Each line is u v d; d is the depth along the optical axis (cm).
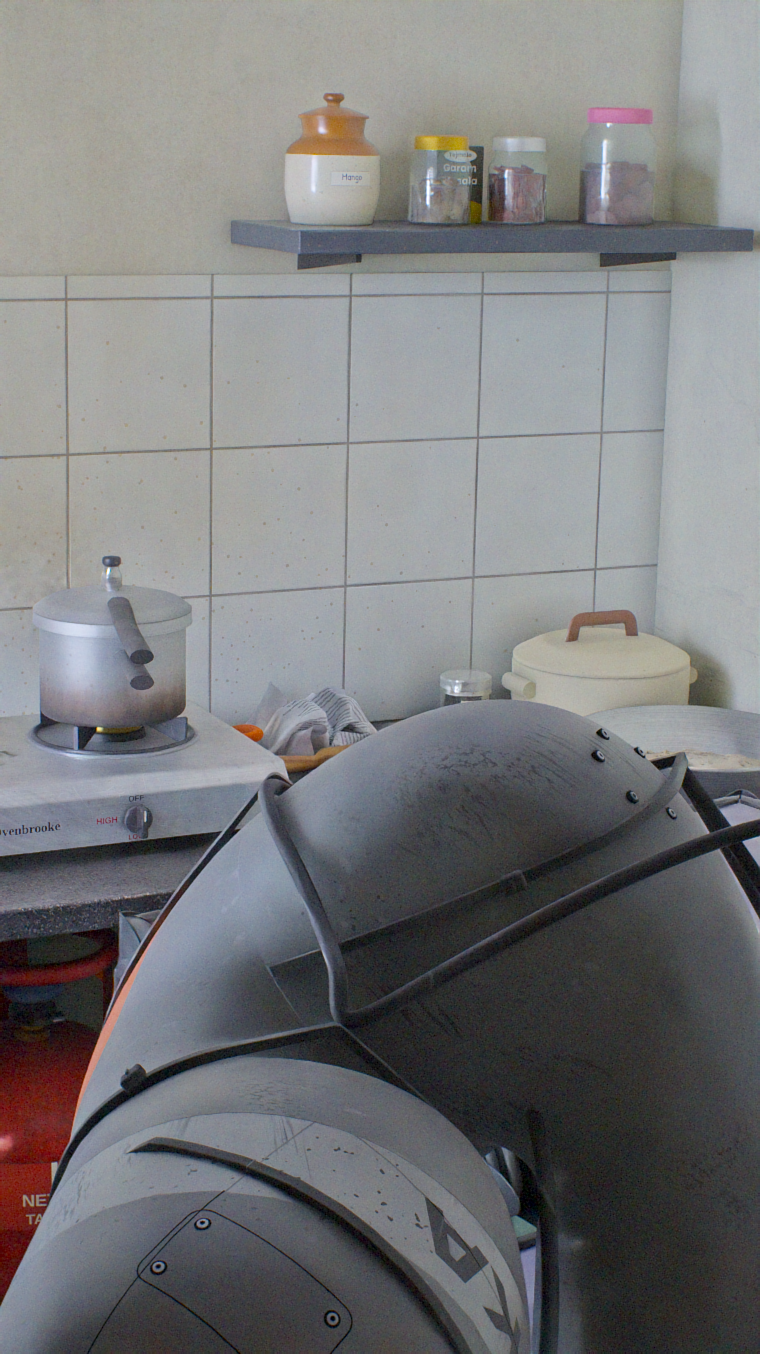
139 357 310.4
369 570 331.5
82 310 305.8
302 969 73.2
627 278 338.6
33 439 306.8
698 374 337.4
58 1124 280.6
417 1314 55.9
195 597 321.3
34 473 307.9
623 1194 72.5
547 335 335.2
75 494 310.9
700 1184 72.1
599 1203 73.0
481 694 332.3
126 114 303.1
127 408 311.3
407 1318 55.7
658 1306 72.7
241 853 76.8
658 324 342.4
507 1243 61.4
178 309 311.2
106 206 304.7
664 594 350.4
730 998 73.0
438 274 325.9
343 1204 57.5
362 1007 72.6
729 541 333.6
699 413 338.0
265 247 301.9
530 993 71.6
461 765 72.9
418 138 307.0
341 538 328.6
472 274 328.1
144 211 307.0
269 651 327.8
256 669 327.6
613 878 67.6
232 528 321.4
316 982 73.0
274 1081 62.2
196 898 77.6
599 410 341.5
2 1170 278.7
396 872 72.3
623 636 335.5
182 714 300.1
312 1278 55.1
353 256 300.8
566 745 74.0
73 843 269.6
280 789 81.1
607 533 346.6
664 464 347.6
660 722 323.3
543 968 71.5
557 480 341.1
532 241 305.6
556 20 325.6
